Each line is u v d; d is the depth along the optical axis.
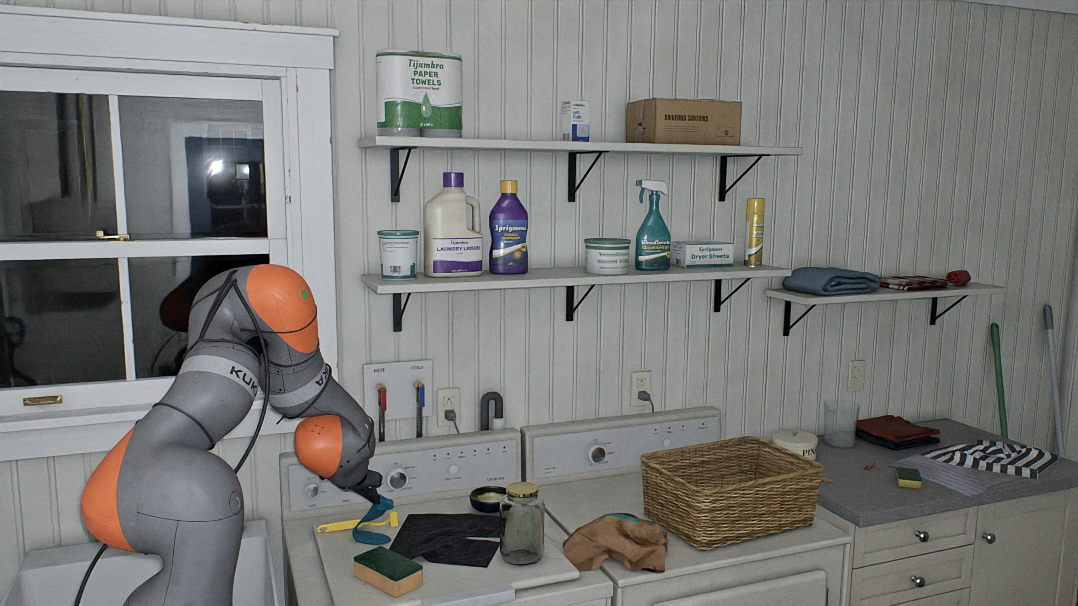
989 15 2.998
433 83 2.131
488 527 2.105
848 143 2.849
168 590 1.260
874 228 2.948
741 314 2.790
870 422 2.968
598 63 2.464
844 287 2.688
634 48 2.500
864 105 2.850
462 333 2.432
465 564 1.905
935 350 3.146
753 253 2.568
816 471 2.149
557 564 1.916
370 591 1.783
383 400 2.308
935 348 3.145
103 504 1.243
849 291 2.701
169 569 1.260
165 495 1.234
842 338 2.969
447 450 2.336
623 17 2.472
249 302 1.512
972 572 2.550
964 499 2.430
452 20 2.285
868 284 2.747
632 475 2.554
